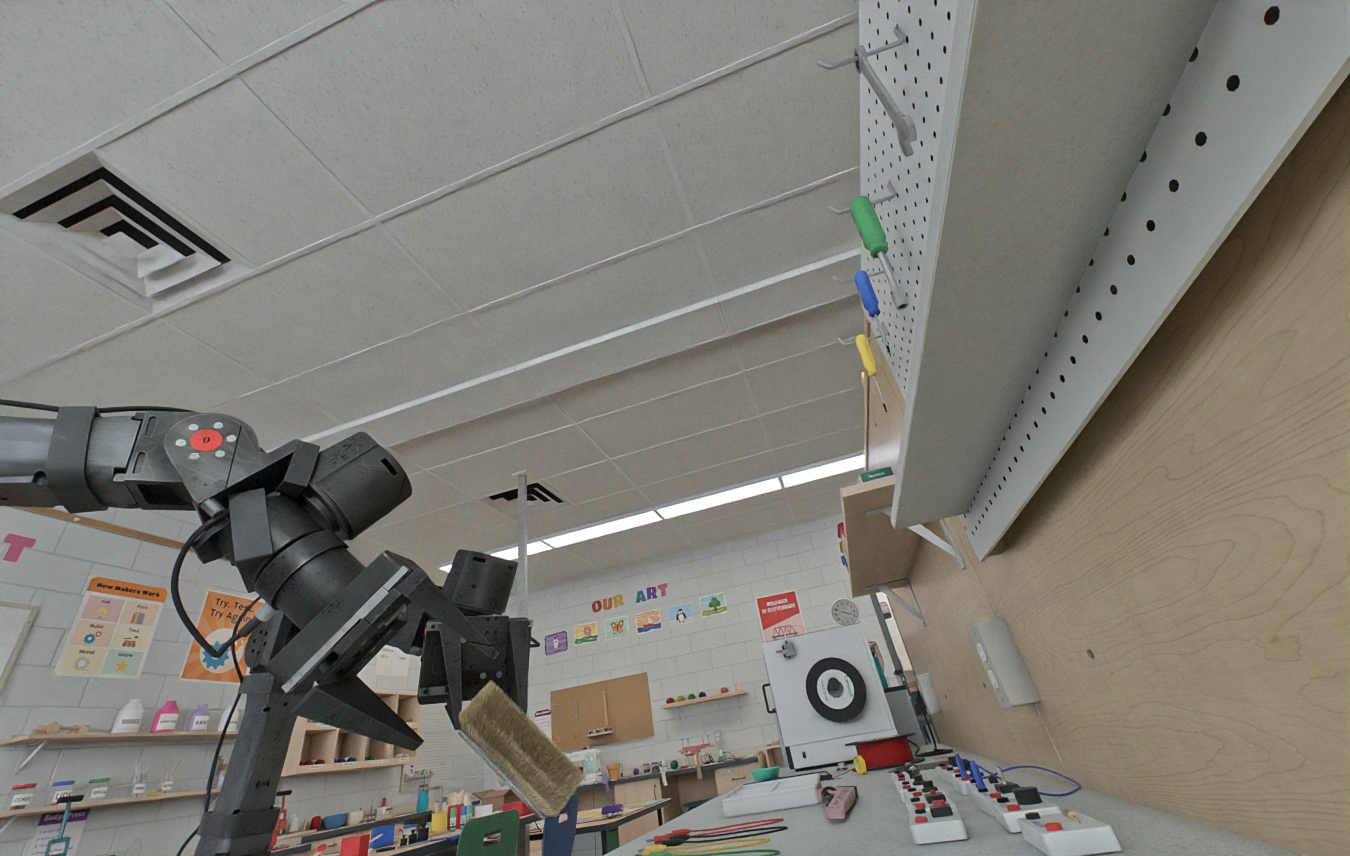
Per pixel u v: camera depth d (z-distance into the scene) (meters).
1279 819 0.362
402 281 2.476
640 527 5.553
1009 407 0.489
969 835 0.549
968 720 1.341
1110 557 0.473
